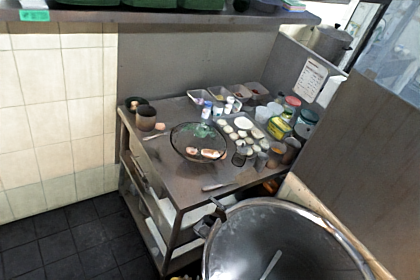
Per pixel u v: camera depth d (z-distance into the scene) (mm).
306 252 1283
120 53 1591
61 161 1853
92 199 2228
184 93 2051
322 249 1315
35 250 1856
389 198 1186
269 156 1624
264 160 1551
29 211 1983
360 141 1238
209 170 1549
